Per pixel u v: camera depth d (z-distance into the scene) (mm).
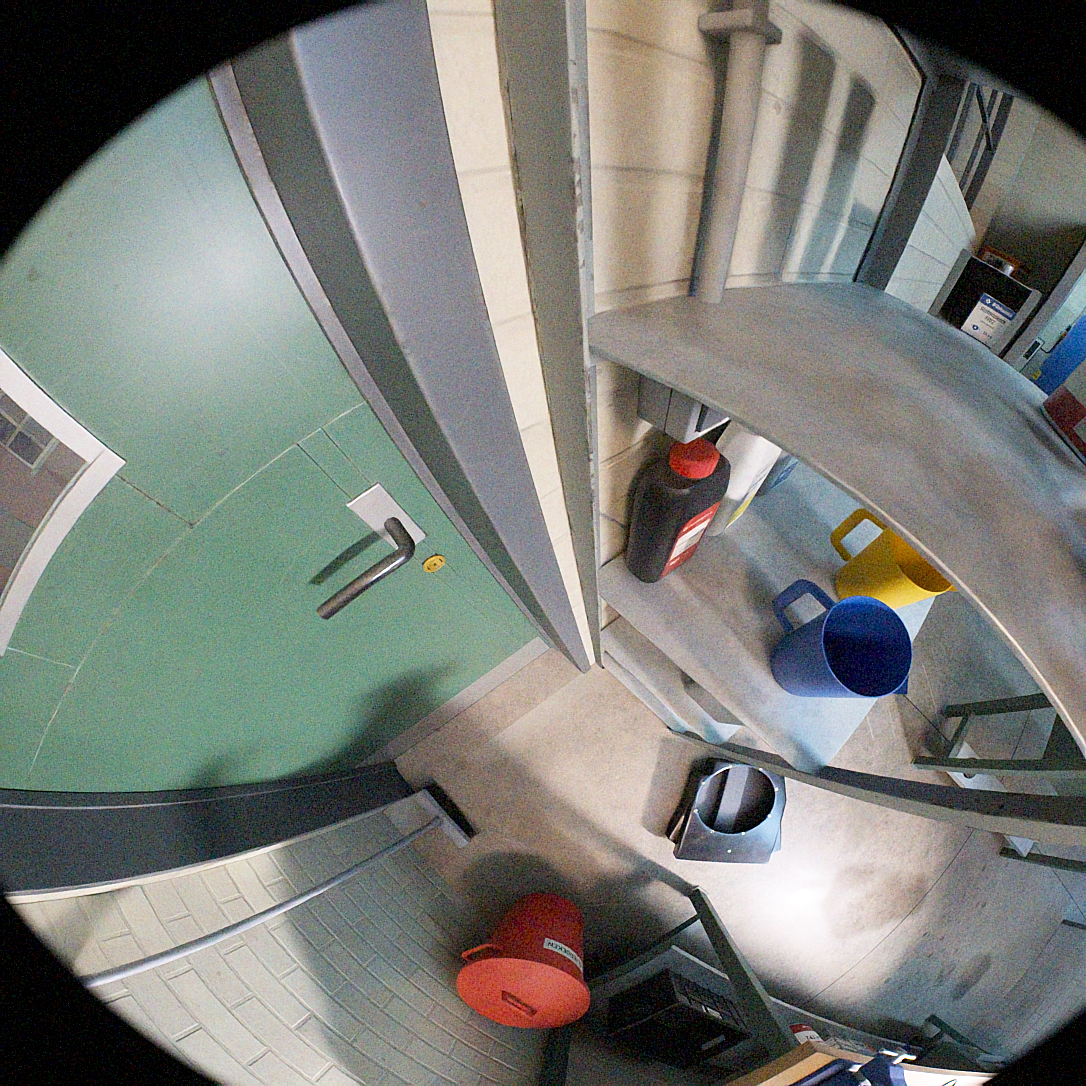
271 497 226
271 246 86
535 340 144
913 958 493
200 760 322
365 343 136
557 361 146
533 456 217
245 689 336
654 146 66
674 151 71
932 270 389
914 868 780
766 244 155
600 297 141
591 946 758
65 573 89
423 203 55
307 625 363
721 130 56
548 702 1230
